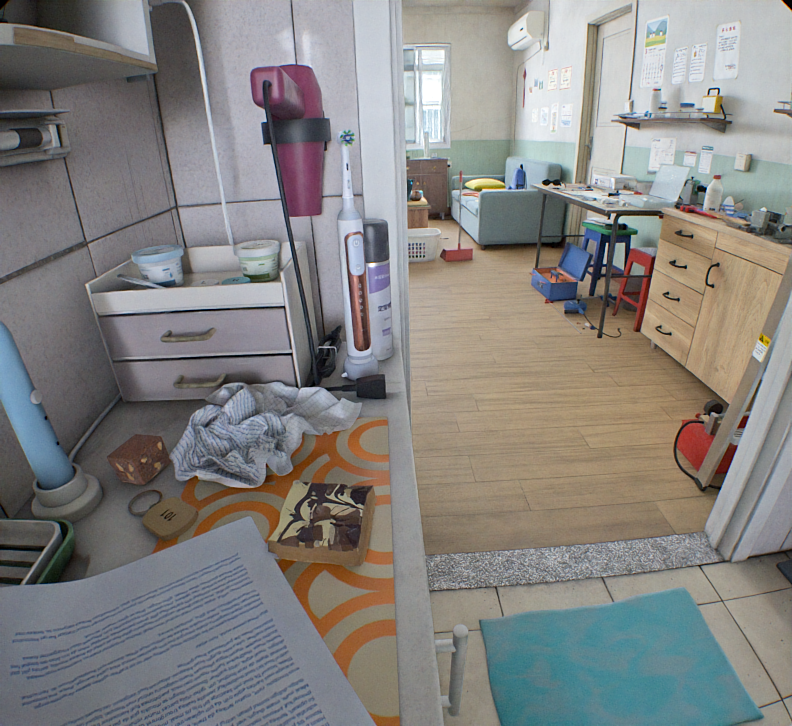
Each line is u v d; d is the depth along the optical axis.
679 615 1.096
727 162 2.243
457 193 5.717
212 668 0.256
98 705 0.231
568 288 3.205
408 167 6.038
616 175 3.205
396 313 0.837
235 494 0.392
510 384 2.206
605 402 2.032
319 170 0.650
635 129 3.114
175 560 0.328
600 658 1.020
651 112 2.735
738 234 1.690
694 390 2.092
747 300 1.687
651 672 0.975
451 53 5.706
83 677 0.246
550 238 4.599
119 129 0.564
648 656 1.010
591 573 1.245
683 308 2.113
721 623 1.068
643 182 2.756
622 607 1.132
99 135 0.519
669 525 1.379
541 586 1.219
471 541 1.370
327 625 0.282
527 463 1.682
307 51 0.648
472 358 2.471
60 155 0.419
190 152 0.707
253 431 0.441
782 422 1.031
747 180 2.115
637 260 2.672
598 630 1.083
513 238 4.589
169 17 0.612
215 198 0.743
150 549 0.340
